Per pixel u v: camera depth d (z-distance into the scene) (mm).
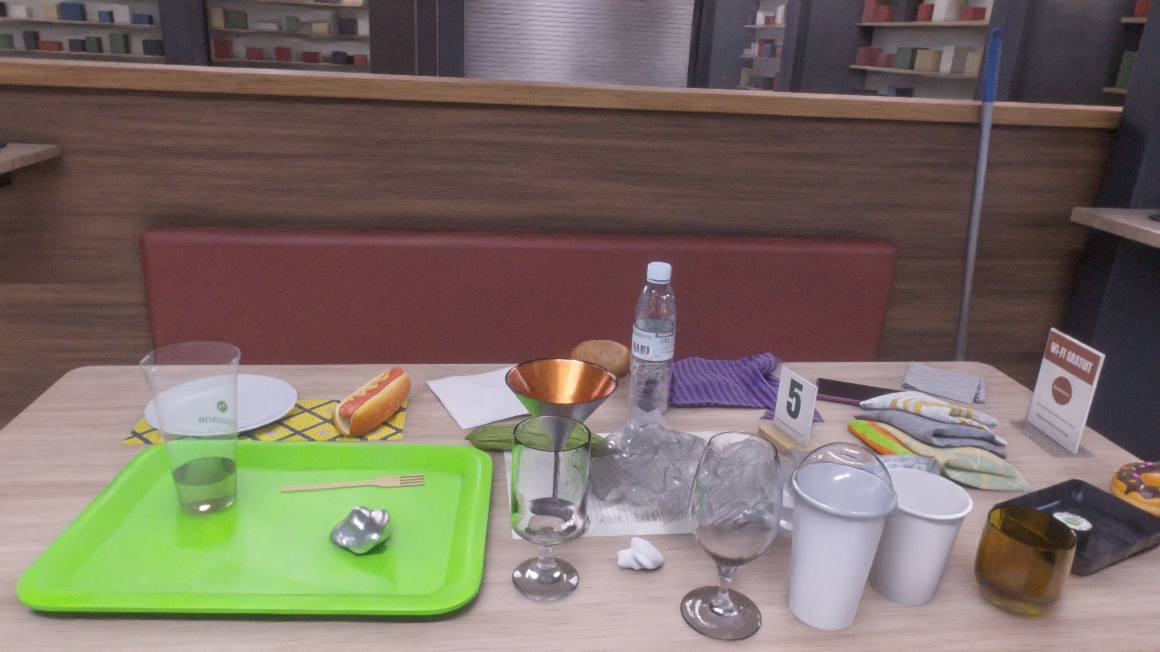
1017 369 2028
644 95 1658
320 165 1641
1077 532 877
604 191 1736
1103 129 1838
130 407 1101
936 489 809
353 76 1599
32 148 1503
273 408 1098
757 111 1700
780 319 1807
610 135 1697
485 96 1618
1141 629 770
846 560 712
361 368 1265
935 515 738
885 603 788
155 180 1609
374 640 706
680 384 1254
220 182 1626
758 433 1117
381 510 835
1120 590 826
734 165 1754
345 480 944
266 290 1633
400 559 809
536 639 717
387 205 1685
